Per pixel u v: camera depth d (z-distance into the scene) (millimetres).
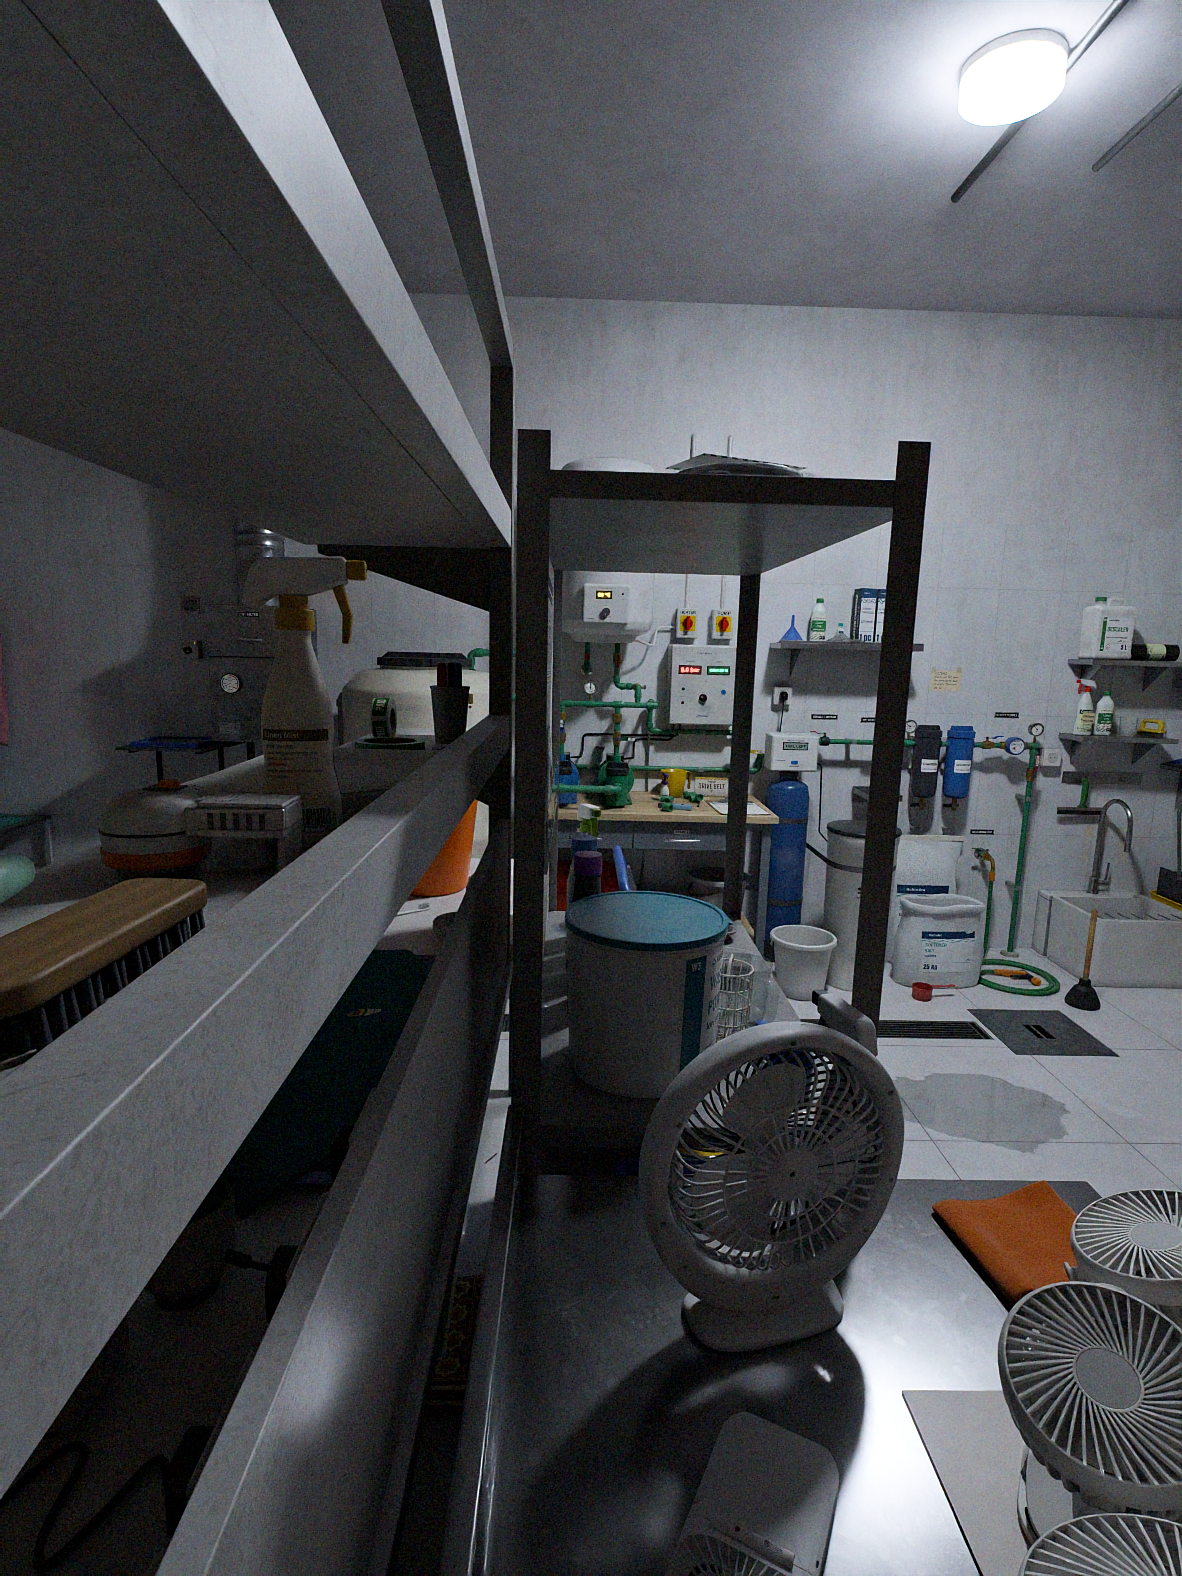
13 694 3908
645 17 2026
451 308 3659
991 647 3946
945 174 2651
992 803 4077
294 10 2032
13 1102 217
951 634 3932
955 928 3630
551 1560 560
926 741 3872
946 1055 3054
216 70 264
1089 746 4036
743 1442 621
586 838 1424
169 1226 249
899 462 889
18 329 472
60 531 3786
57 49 246
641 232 3068
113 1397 639
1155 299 3522
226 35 270
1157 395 3771
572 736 3986
